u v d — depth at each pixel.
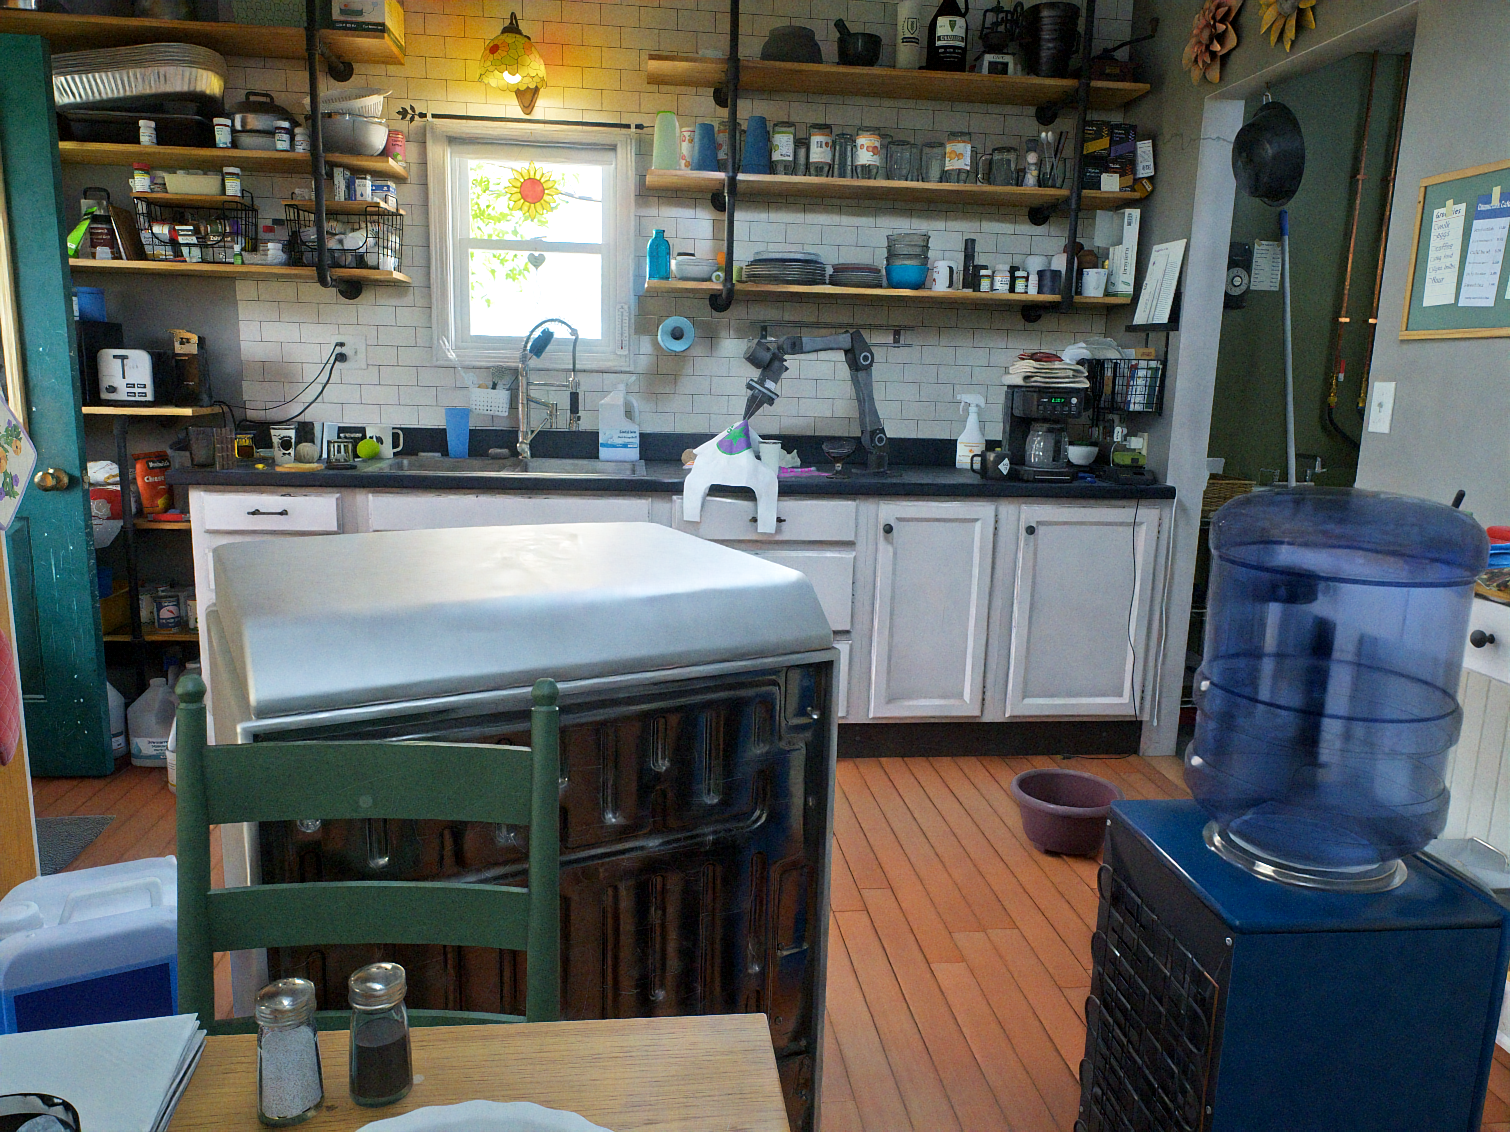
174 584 3.671
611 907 1.392
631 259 3.683
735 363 3.808
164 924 1.721
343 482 3.122
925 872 2.764
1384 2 2.484
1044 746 3.625
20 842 2.091
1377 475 2.498
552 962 1.039
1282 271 3.899
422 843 1.245
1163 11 3.517
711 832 1.446
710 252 3.727
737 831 1.458
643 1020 0.833
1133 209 3.564
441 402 3.722
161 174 3.312
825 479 3.350
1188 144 3.355
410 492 3.178
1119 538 3.438
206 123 3.300
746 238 3.731
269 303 3.600
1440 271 2.291
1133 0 3.723
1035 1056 2.033
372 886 1.043
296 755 1.026
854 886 2.678
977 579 3.403
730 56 3.303
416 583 1.376
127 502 3.336
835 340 3.376
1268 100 3.838
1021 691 3.492
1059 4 3.482
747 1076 0.771
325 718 1.160
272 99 3.380
